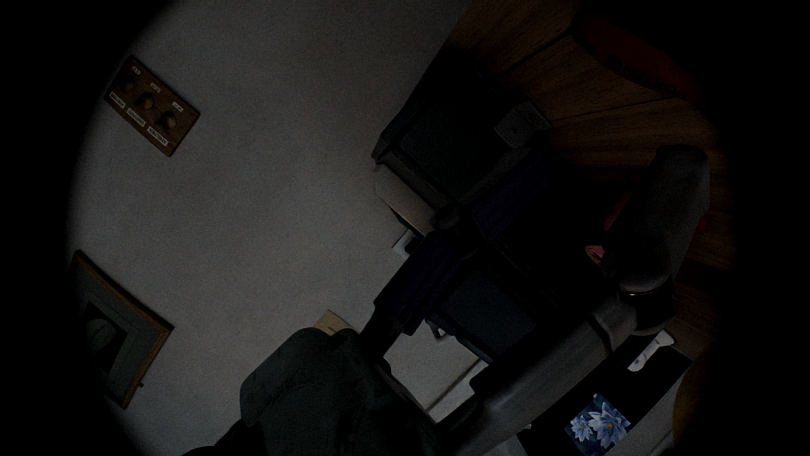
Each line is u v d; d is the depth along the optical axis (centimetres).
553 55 17.4
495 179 9.7
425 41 68.3
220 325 78.3
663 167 6.1
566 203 28.8
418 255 8.9
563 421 438.1
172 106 62.8
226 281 75.7
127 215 68.2
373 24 66.0
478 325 31.5
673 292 30.4
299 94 67.7
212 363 80.6
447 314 30.7
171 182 68.1
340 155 72.2
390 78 69.5
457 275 31.1
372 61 68.0
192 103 64.7
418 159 26.0
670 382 350.0
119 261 70.5
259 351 81.6
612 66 11.8
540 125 25.0
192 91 64.0
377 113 71.0
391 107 71.1
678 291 29.6
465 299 30.5
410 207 44.3
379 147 34.1
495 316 31.5
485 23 19.4
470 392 92.1
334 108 69.5
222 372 81.7
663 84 10.5
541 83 20.7
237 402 84.6
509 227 28.6
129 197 67.3
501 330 32.0
